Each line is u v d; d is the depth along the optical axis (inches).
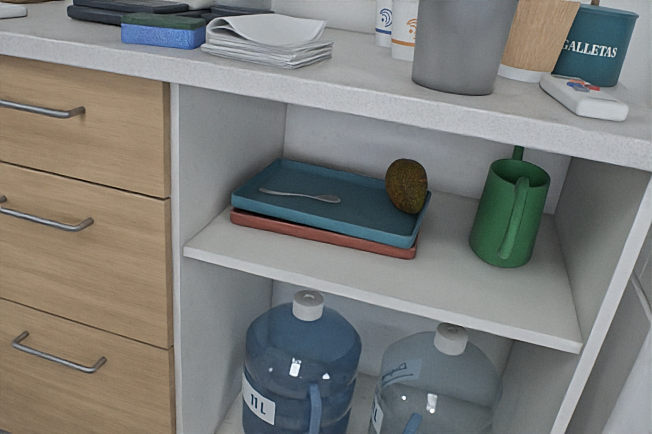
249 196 36.08
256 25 26.44
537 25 27.41
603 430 33.33
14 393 40.11
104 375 36.23
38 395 39.31
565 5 26.85
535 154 40.47
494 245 32.86
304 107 44.05
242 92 24.25
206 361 39.08
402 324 49.54
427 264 32.63
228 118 33.84
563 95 24.28
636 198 23.94
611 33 29.30
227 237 32.95
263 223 33.88
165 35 26.34
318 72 24.87
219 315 39.68
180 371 35.12
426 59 23.83
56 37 26.33
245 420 42.95
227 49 25.30
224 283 39.29
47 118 29.24
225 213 35.83
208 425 42.37
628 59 37.14
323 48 27.43
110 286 32.80
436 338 38.67
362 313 50.26
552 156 40.18
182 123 28.40
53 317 35.40
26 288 35.05
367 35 39.27
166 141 28.07
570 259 33.52
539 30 27.51
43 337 36.51
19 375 39.02
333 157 45.05
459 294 29.98
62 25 29.80
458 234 36.79
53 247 32.89
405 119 22.71
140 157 28.53
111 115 28.02
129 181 29.34
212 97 31.09
